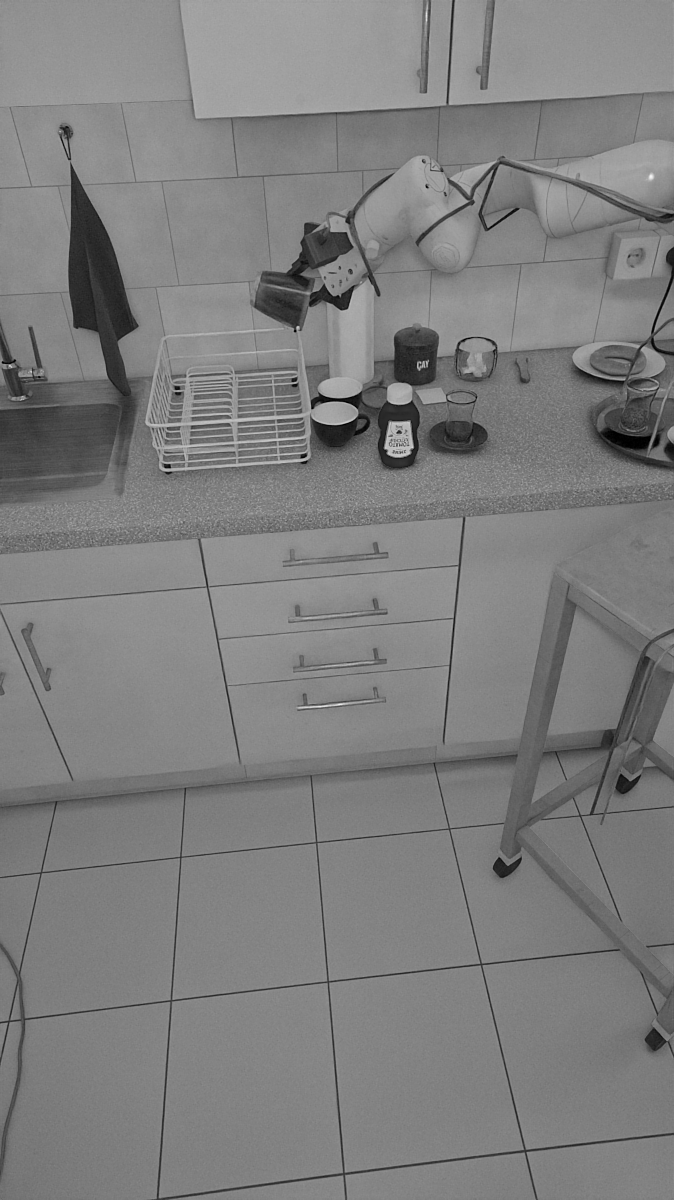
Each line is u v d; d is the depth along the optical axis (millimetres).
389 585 1565
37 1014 1629
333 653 1676
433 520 1469
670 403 1630
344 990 1644
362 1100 1494
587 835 1902
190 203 1578
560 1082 1509
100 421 1740
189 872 1856
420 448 1533
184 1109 1492
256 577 1517
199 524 1374
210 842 1914
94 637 1578
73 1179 1419
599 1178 1398
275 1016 1610
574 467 1464
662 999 1617
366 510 1390
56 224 1580
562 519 1498
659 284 1785
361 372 1702
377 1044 1565
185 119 1485
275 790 2022
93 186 1543
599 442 1529
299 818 1957
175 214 1589
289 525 1395
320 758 2017
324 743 1875
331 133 1523
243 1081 1524
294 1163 1424
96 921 1773
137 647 1608
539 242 1697
